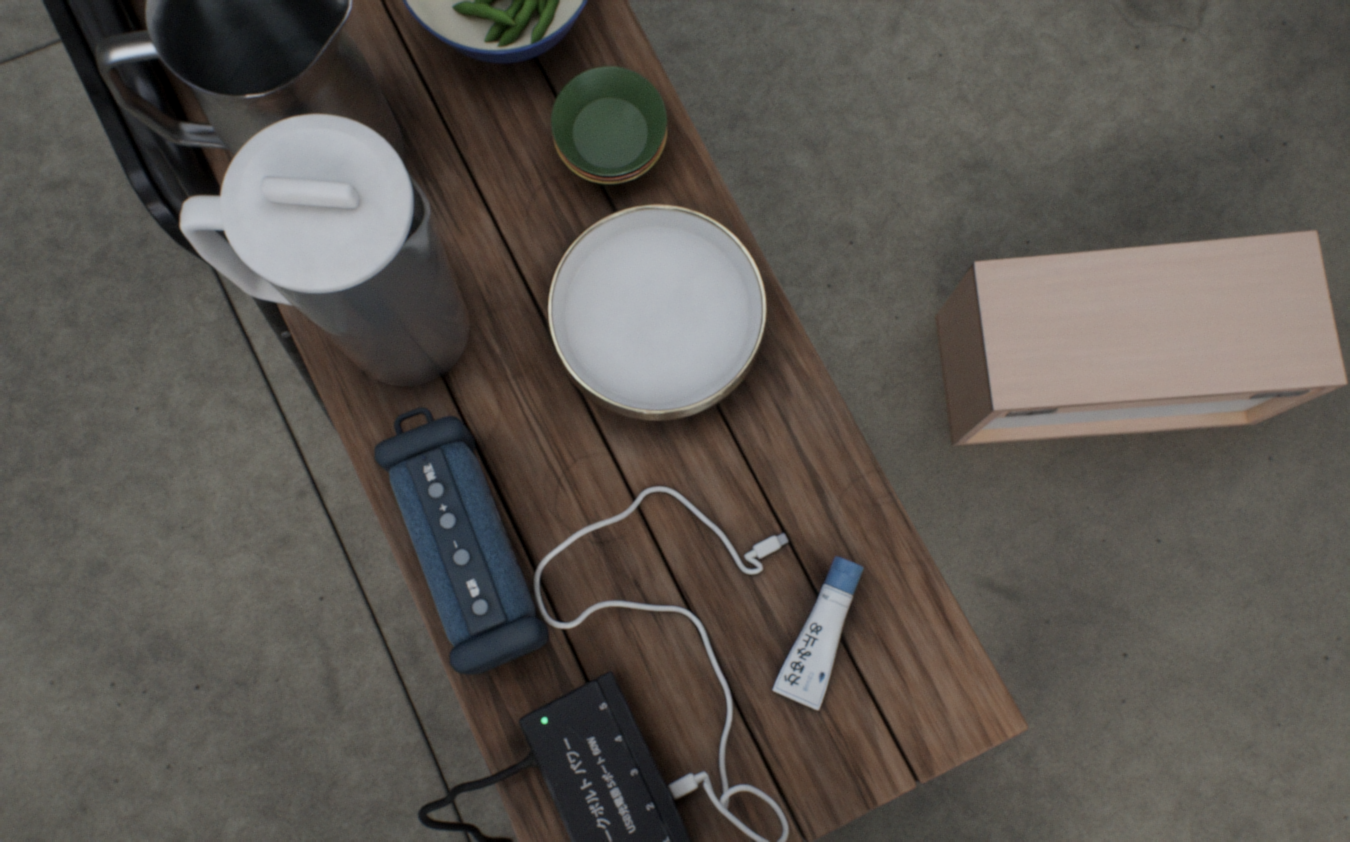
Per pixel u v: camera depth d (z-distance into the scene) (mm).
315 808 1604
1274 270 1531
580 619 859
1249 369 1504
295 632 1654
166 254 1776
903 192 1793
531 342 931
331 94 812
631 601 886
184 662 1647
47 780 1616
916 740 863
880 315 1751
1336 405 1717
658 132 934
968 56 1840
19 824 1605
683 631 881
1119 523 1682
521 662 876
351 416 918
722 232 912
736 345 905
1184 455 1703
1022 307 1523
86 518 1691
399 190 698
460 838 1594
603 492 904
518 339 931
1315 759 1614
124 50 787
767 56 1843
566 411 918
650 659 876
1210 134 1808
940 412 1718
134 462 1708
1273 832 1595
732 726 866
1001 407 1495
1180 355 1508
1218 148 1803
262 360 1740
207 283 1766
